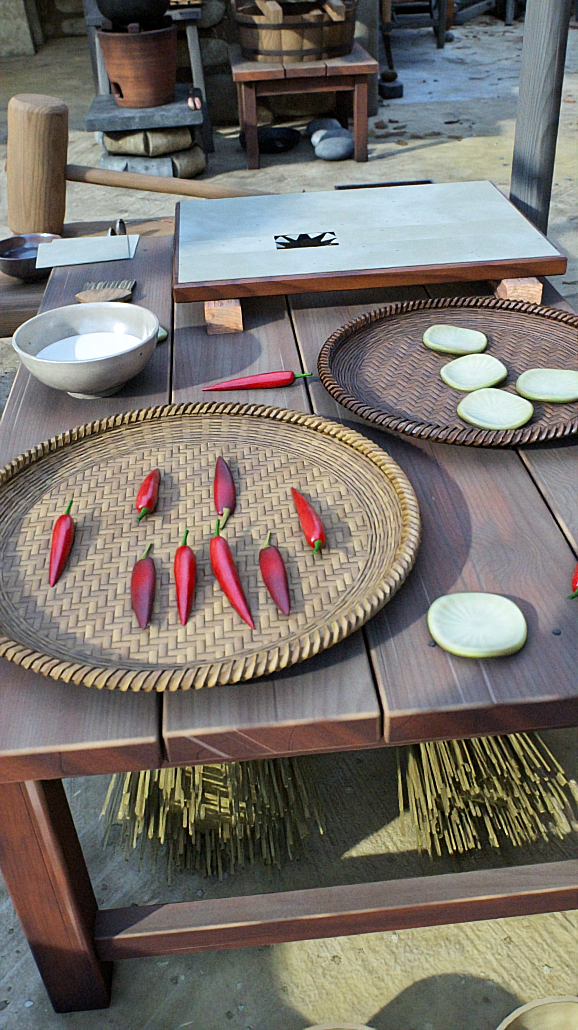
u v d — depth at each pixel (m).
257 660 0.636
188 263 1.202
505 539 0.789
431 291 1.246
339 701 0.645
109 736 0.628
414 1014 0.876
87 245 1.455
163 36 3.030
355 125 3.302
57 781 0.755
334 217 1.332
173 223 2.161
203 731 0.630
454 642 0.676
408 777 1.019
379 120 3.919
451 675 0.661
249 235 1.283
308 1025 0.872
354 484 0.854
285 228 1.301
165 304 1.249
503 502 0.834
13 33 5.794
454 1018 0.871
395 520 0.791
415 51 5.328
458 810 1.018
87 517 0.829
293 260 1.194
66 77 5.127
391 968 0.914
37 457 0.881
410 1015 0.875
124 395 1.037
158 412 0.938
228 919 0.852
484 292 1.236
